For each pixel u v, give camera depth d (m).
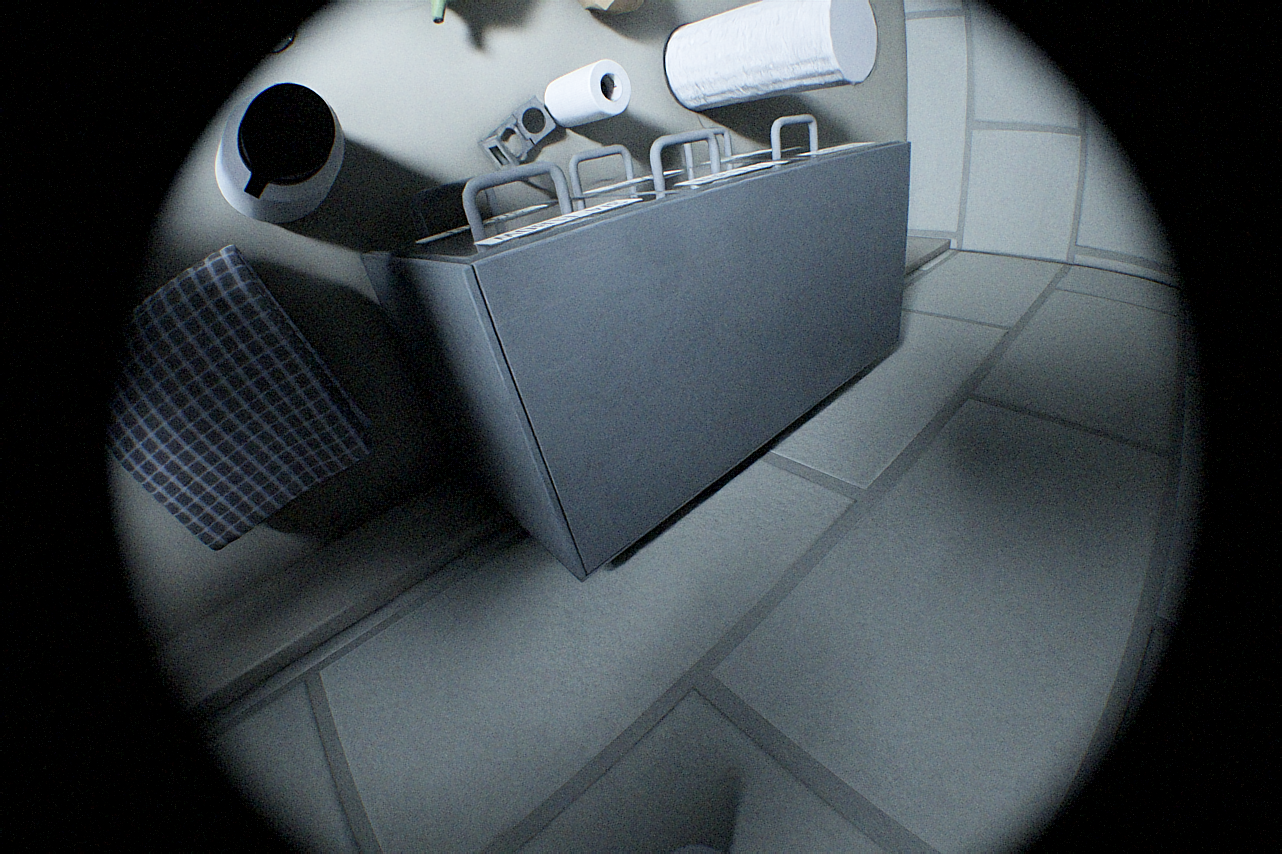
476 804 0.237
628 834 0.217
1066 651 0.247
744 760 0.238
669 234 0.273
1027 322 0.597
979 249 0.866
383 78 0.325
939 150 0.828
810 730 0.246
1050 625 0.263
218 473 0.291
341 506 0.414
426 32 0.330
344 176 0.334
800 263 0.365
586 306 0.252
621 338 0.274
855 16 0.362
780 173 0.317
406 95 0.340
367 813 0.237
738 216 0.304
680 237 0.279
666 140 0.337
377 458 0.423
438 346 0.298
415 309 0.298
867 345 0.486
